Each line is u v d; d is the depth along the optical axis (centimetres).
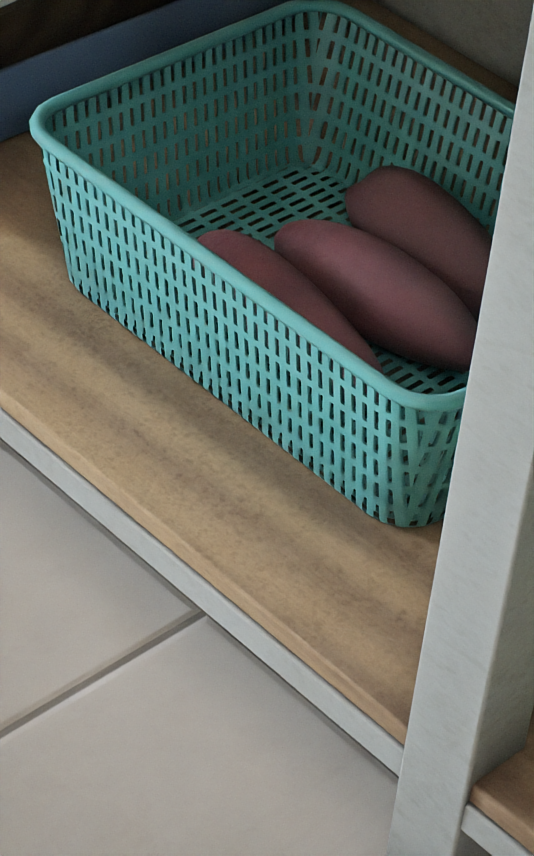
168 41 134.5
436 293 113.4
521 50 138.6
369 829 105.6
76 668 112.1
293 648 101.6
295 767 108.2
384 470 103.9
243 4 137.5
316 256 115.9
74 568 117.5
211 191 126.4
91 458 109.2
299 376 105.2
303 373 104.7
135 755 108.0
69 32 136.9
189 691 111.5
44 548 118.5
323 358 102.6
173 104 133.9
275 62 125.6
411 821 99.4
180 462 109.5
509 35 138.8
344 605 102.8
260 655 103.7
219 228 124.6
